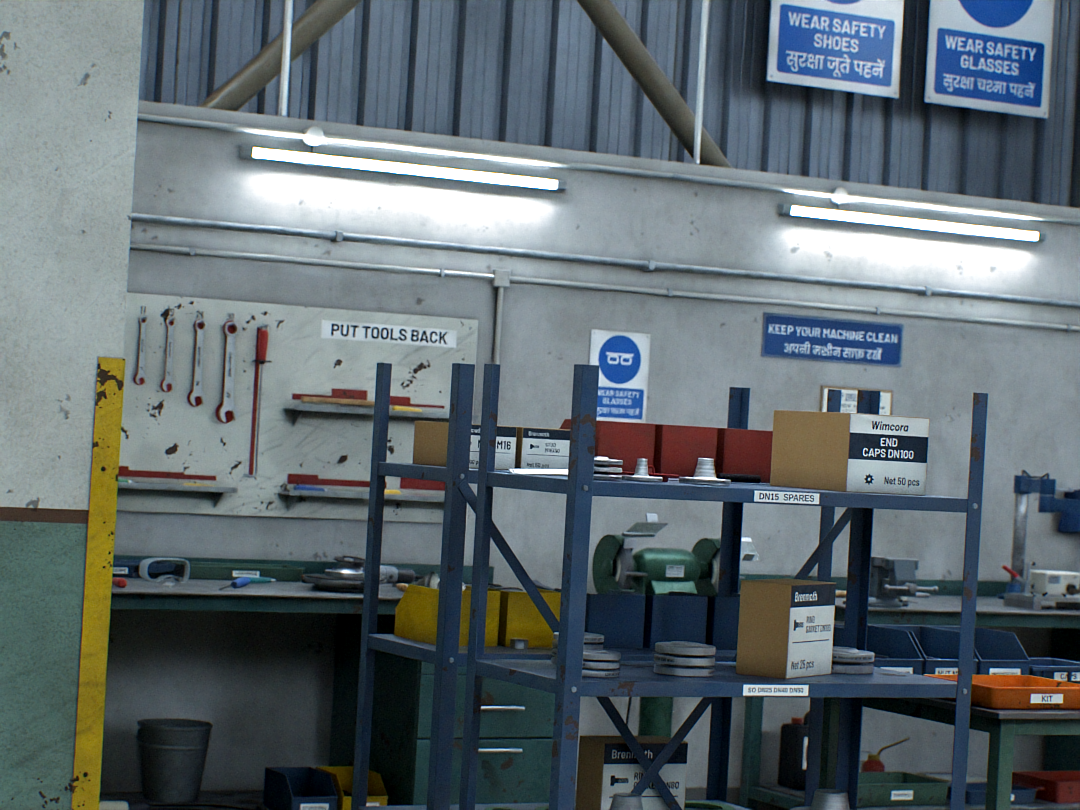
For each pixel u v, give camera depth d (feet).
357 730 19.932
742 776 31.032
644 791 19.587
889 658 20.797
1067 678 21.159
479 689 18.387
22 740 15.289
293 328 28.502
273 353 28.399
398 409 28.893
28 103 15.235
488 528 18.396
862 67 33.984
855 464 18.460
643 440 20.048
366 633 19.884
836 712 20.756
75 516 15.414
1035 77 35.296
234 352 28.189
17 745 15.276
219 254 28.067
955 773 18.553
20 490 15.256
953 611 29.568
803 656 18.363
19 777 15.285
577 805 19.743
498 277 29.617
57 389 15.348
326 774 26.813
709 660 17.973
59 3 15.310
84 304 15.415
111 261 15.487
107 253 15.475
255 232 28.176
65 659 15.401
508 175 29.696
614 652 17.628
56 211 15.326
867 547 19.813
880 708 20.155
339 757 28.315
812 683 17.989
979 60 34.856
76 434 15.407
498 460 19.467
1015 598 30.886
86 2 15.386
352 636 28.187
